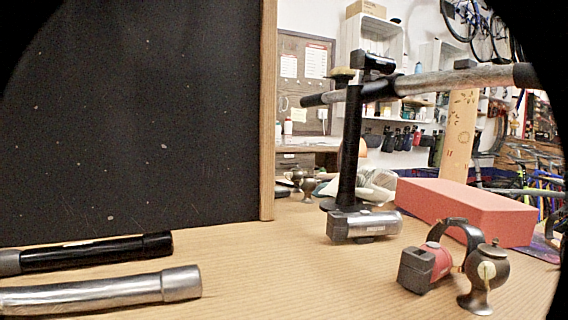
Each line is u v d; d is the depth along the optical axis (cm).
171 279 18.4
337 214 29.7
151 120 28.6
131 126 28.0
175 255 26.6
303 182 45.8
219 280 22.3
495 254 16.5
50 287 16.1
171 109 29.1
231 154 33.2
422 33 258.4
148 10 25.2
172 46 27.3
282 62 210.5
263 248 28.6
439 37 268.8
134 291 17.6
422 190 38.0
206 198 33.5
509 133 376.2
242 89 31.5
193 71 28.9
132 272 23.0
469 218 28.5
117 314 17.4
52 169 25.9
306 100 64.1
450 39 276.0
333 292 20.9
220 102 31.0
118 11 24.1
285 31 203.5
